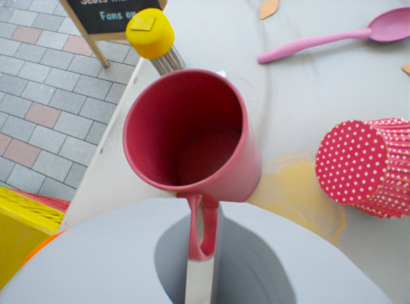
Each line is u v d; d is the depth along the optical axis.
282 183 0.244
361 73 0.256
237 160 0.165
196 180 0.262
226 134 0.268
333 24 0.279
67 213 0.293
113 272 0.052
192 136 0.274
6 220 0.743
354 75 0.257
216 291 0.098
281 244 0.067
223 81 0.178
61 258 0.055
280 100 0.269
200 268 0.241
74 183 1.202
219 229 0.104
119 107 0.318
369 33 0.257
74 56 1.446
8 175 1.315
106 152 0.304
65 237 0.064
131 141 0.191
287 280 0.055
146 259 0.057
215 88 0.198
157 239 0.065
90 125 1.277
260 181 0.250
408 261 0.204
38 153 1.308
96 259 0.055
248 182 0.213
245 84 0.284
